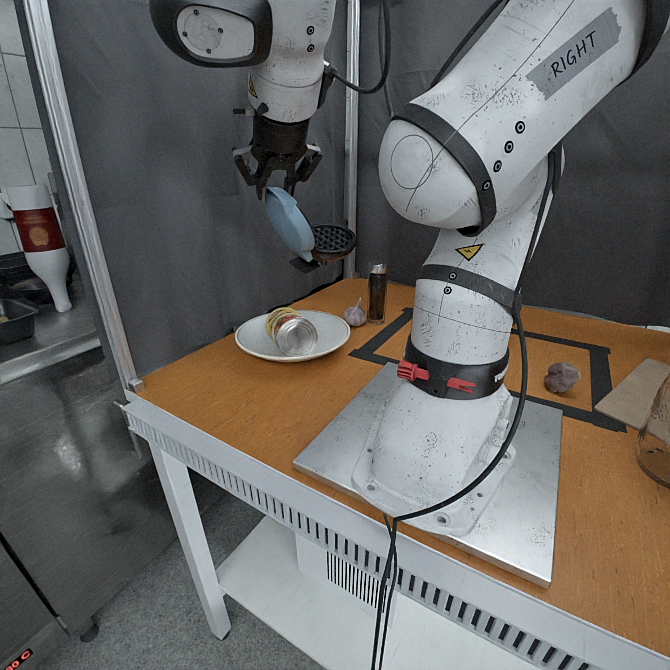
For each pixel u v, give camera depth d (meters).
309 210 0.991
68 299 0.820
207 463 0.471
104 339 0.592
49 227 0.732
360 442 0.466
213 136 0.669
